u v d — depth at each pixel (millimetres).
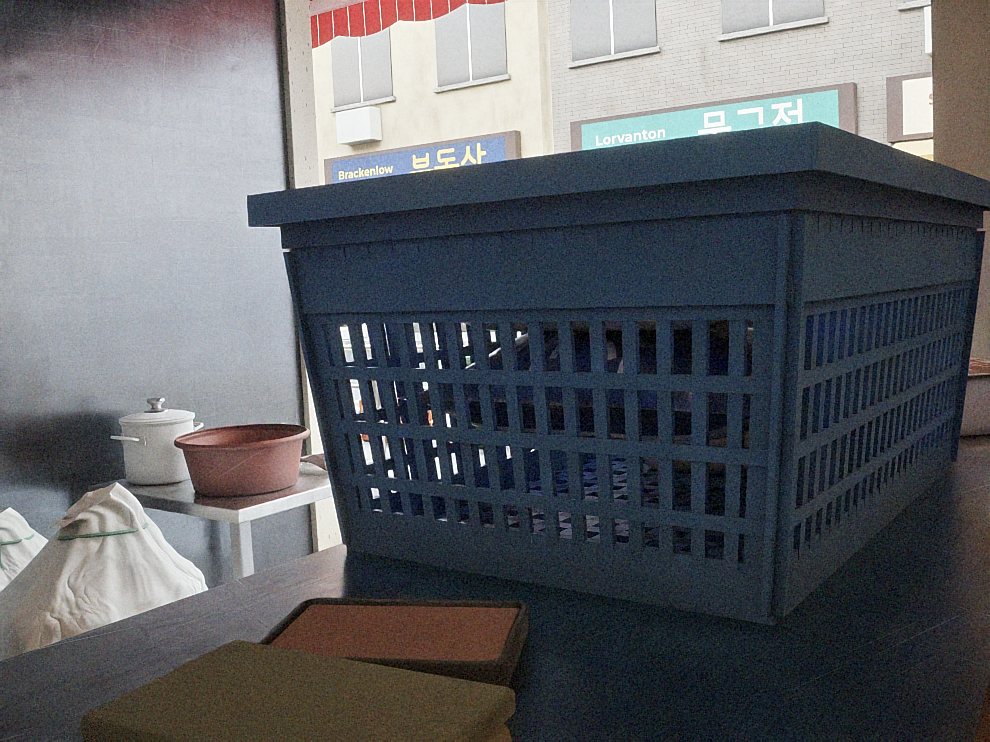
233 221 2644
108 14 2310
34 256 2178
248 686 268
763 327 361
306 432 2159
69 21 2227
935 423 601
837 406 425
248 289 2694
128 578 1424
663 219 377
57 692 345
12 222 2133
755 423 371
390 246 461
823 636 368
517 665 355
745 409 415
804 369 387
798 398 361
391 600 395
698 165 350
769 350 362
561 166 384
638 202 379
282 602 438
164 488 2198
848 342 424
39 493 2201
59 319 2233
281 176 2782
